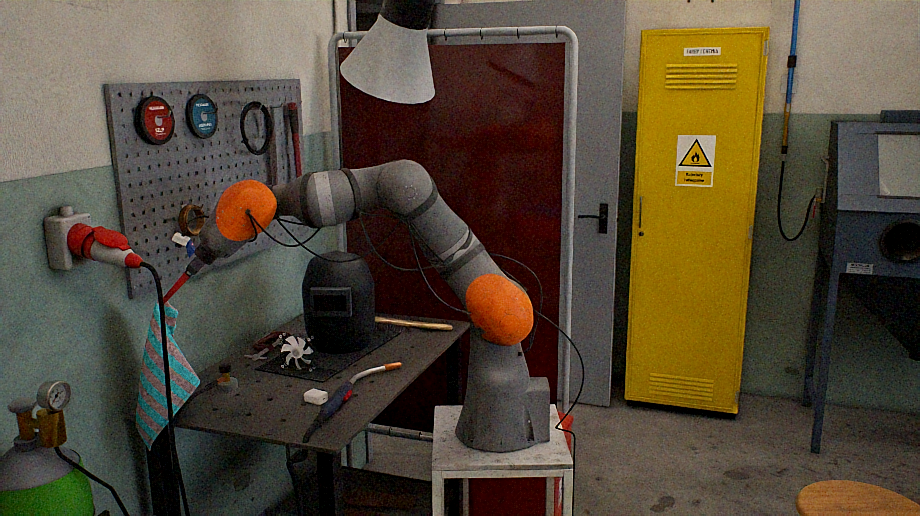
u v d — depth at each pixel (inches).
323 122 115.36
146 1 79.52
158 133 79.80
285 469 111.87
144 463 83.93
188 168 86.37
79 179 72.80
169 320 75.37
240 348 99.22
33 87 67.52
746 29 135.20
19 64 66.05
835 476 131.90
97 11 73.60
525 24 147.75
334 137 114.17
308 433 73.34
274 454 108.76
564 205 152.93
